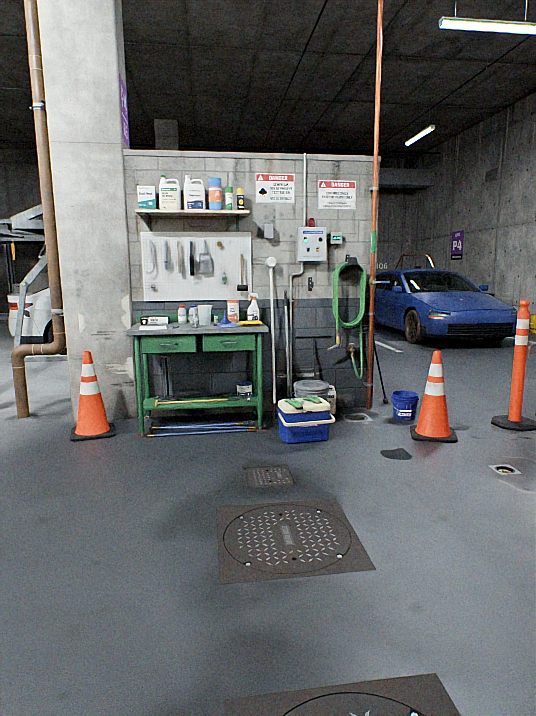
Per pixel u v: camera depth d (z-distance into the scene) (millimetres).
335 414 4611
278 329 4595
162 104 11405
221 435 4040
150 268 4317
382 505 2810
